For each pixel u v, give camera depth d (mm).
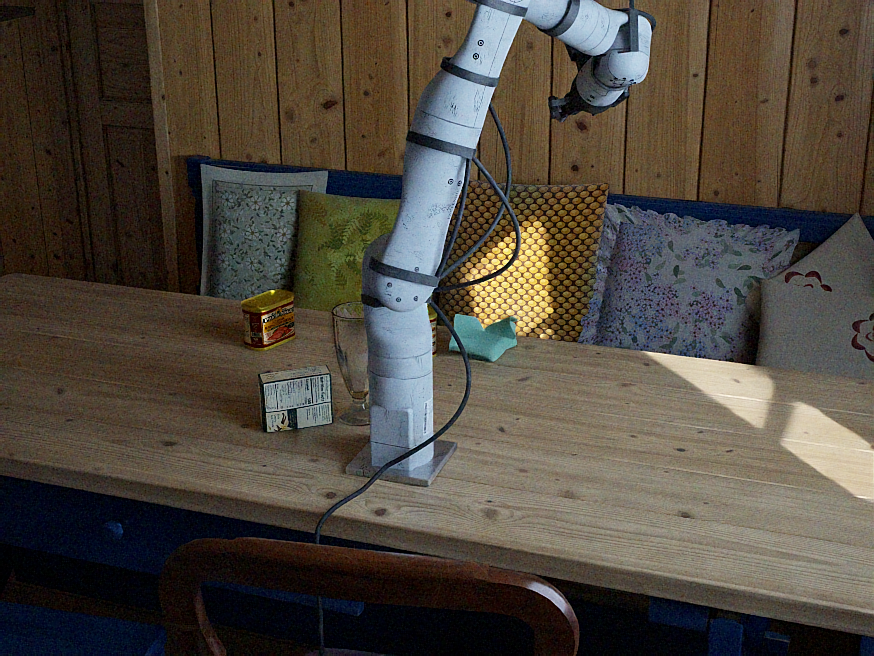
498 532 1747
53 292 2643
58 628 2073
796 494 1838
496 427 2046
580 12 1811
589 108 2122
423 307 1881
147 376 2243
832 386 2181
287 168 3285
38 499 2043
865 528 1750
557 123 3060
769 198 2952
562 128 3060
